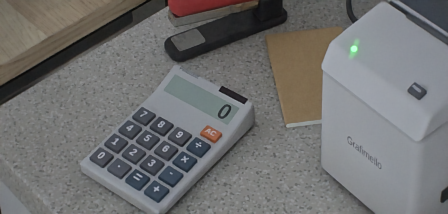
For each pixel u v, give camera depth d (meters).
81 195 0.917
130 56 1.076
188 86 0.994
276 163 0.939
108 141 0.947
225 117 0.960
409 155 0.807
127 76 1.050
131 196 0.899
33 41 1.143
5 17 1.184
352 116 0.856
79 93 1.032
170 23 1.120
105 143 0.946
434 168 0.824
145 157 0.932
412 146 0.801
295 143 0.959
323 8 1.129
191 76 1.002
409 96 0.806
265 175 0.927
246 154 0.950
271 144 0.959
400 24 0.868
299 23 1.109
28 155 0.962
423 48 0.842
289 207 0.895
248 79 1.037
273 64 1.046
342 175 0.898
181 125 0.961
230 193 0.911
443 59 0.829
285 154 0.948
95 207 0.905
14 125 0.997
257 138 0.967
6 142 0.978
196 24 1.116
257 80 1.035
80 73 1.057
